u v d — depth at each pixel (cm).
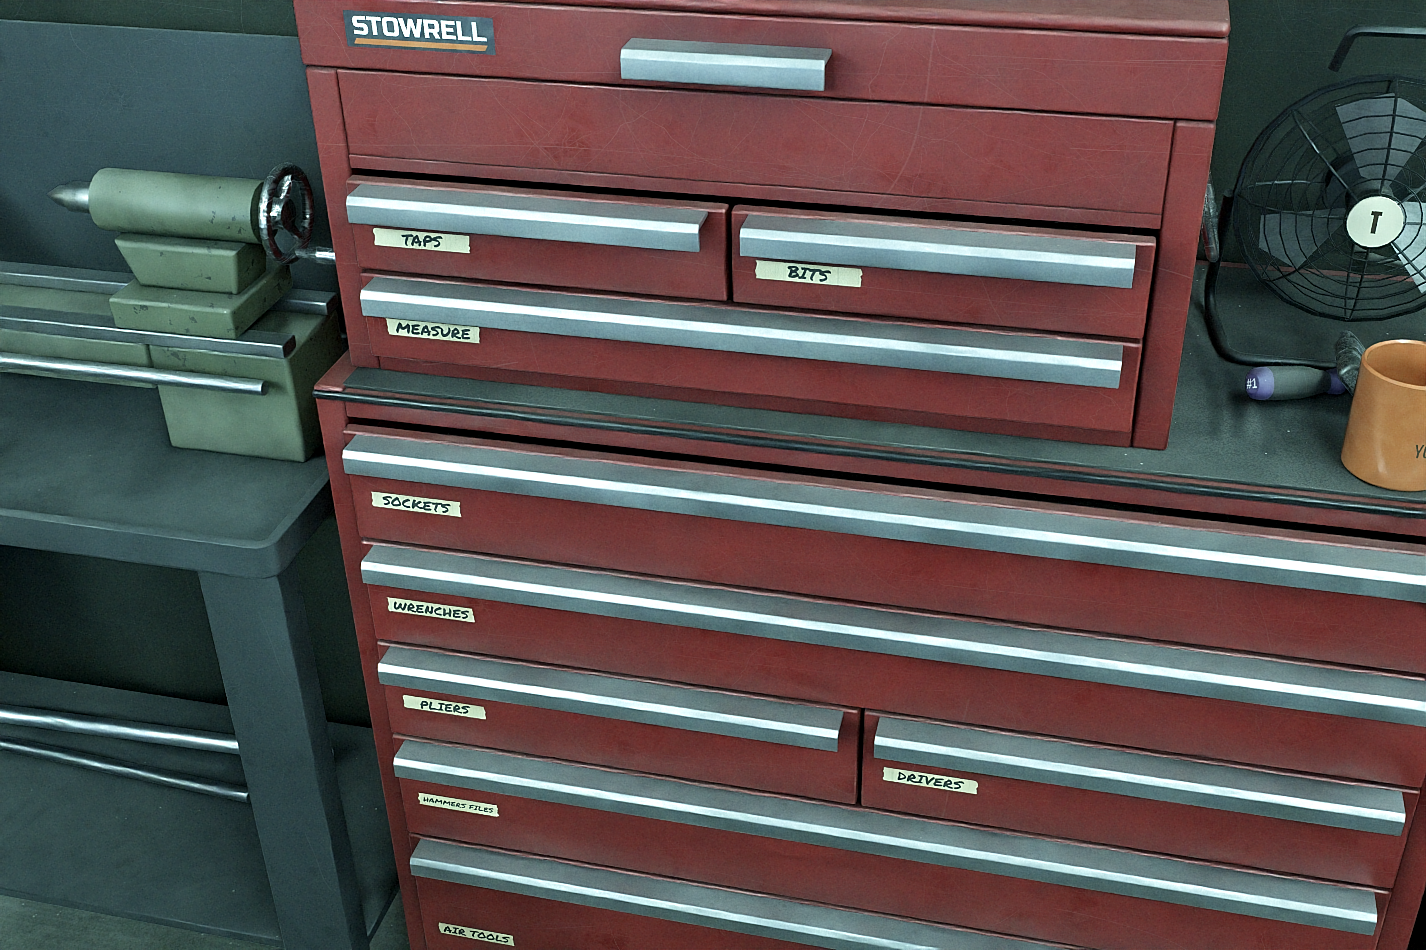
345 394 146.4
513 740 162.1
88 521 155.8
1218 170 163.9
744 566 143.7
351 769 216.9
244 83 178.8
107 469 169.4
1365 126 139.7
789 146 128.1
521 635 154.4
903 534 133.9
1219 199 165.4
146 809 211.1
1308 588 127.4
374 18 130.7
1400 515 127.2
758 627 142.8
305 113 179.0
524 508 146.3
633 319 134.3
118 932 216.2
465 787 162.6
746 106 127.2
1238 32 156.4
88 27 179.9
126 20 185.1
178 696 243.0
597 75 128.7
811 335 131.1
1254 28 155.9
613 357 140.3
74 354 168.9
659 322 133.8
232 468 169.1
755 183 130.5
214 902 197.1
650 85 128.1
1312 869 146.0
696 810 156.7
